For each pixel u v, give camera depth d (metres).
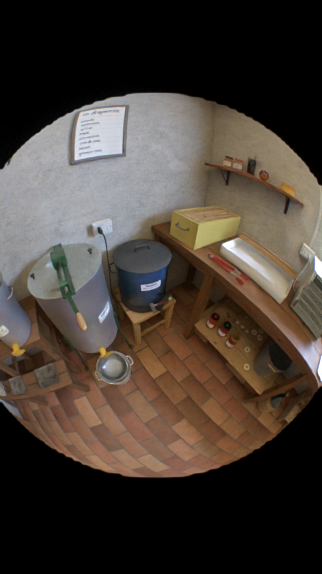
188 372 1.226
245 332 1.174
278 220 0.795
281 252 0.879
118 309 1.435
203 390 1.099
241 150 0.701
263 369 0.813
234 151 0.757
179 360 1.309
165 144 0.728
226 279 0.769
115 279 1.293
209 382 1.150
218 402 1.003
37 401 0.701
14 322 0.532
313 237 0.568
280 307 0.643
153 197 0.998
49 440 0.460
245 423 0.782
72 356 1.249
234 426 0.789
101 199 0.803
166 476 0.330
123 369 1.063
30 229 0.631
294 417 0.375
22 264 0.707
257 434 0.613
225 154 0.841
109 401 1.003
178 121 0.596
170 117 0.549
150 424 0.880
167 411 0.972
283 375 1.062
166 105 0.433
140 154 0.715
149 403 1.023
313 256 0.600
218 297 1.685
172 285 1.887
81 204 0.749
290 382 0.514
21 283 0.763
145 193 0.942
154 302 1.097
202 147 0.855
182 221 0.904
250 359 0.999
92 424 0.813
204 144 0.837
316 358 0.383
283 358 0.822
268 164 0.600
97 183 0.719
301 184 0.453
